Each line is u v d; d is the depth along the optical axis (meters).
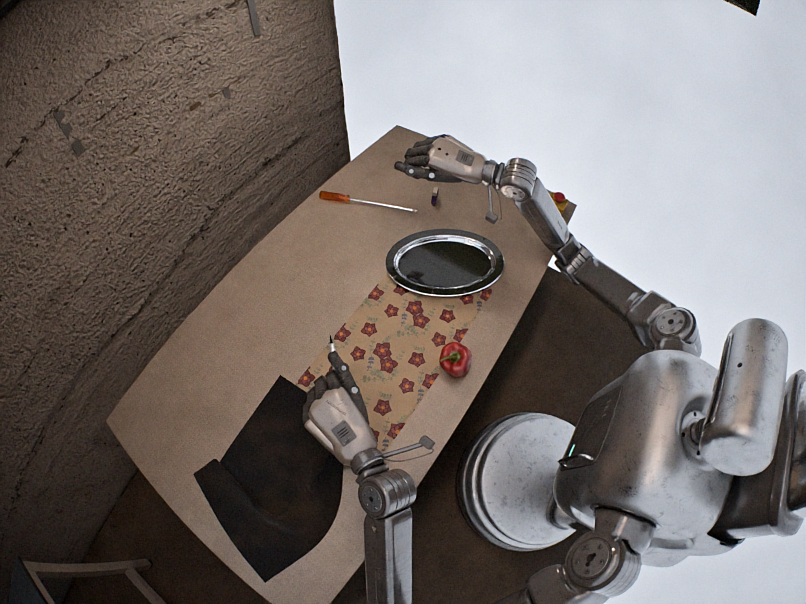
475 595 1.213
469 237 1.087
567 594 0.424
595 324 1.834
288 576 0.653
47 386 0.804
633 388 0.578
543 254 1.082
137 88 0.698
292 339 0.939
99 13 0.432
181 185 1.037
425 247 1.083
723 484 0.385
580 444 0.676
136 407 0.828
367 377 0.890
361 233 1.112
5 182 0.455
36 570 0.474
